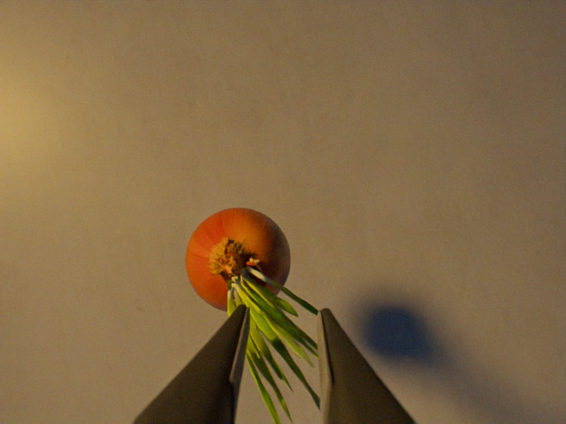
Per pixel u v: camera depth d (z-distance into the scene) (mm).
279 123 400
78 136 393
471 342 385
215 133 397
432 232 394
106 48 402
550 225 399
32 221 384
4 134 391
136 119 396
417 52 412
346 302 385
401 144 402
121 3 407
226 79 403
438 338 385
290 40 409
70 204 386
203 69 403
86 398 370
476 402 380
